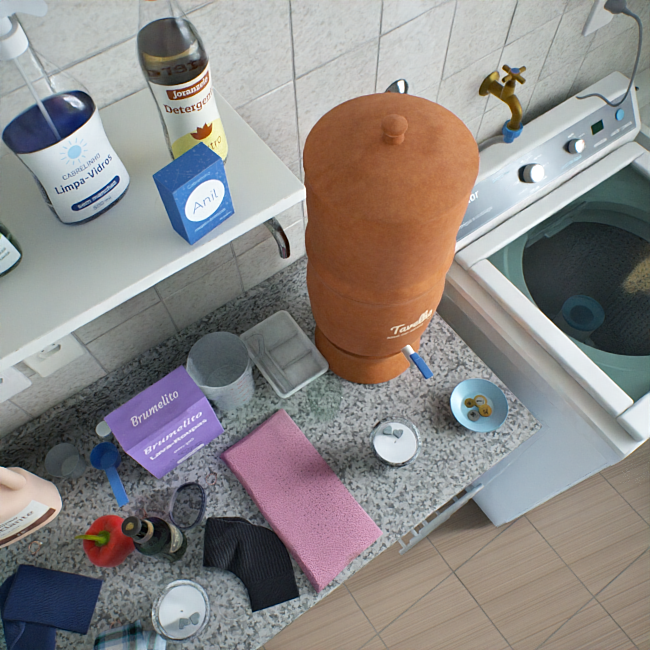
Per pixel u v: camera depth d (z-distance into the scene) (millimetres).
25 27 548
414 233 694
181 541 959
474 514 1863
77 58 599
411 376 1135
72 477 1066
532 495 1443
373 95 760
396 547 1826
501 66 1090
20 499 922
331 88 860
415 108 726
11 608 951
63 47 583
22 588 969
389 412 1103
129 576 986
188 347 1139
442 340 1168
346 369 1117
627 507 1858
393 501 1029
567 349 1097
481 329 1204
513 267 1225
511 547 1815
